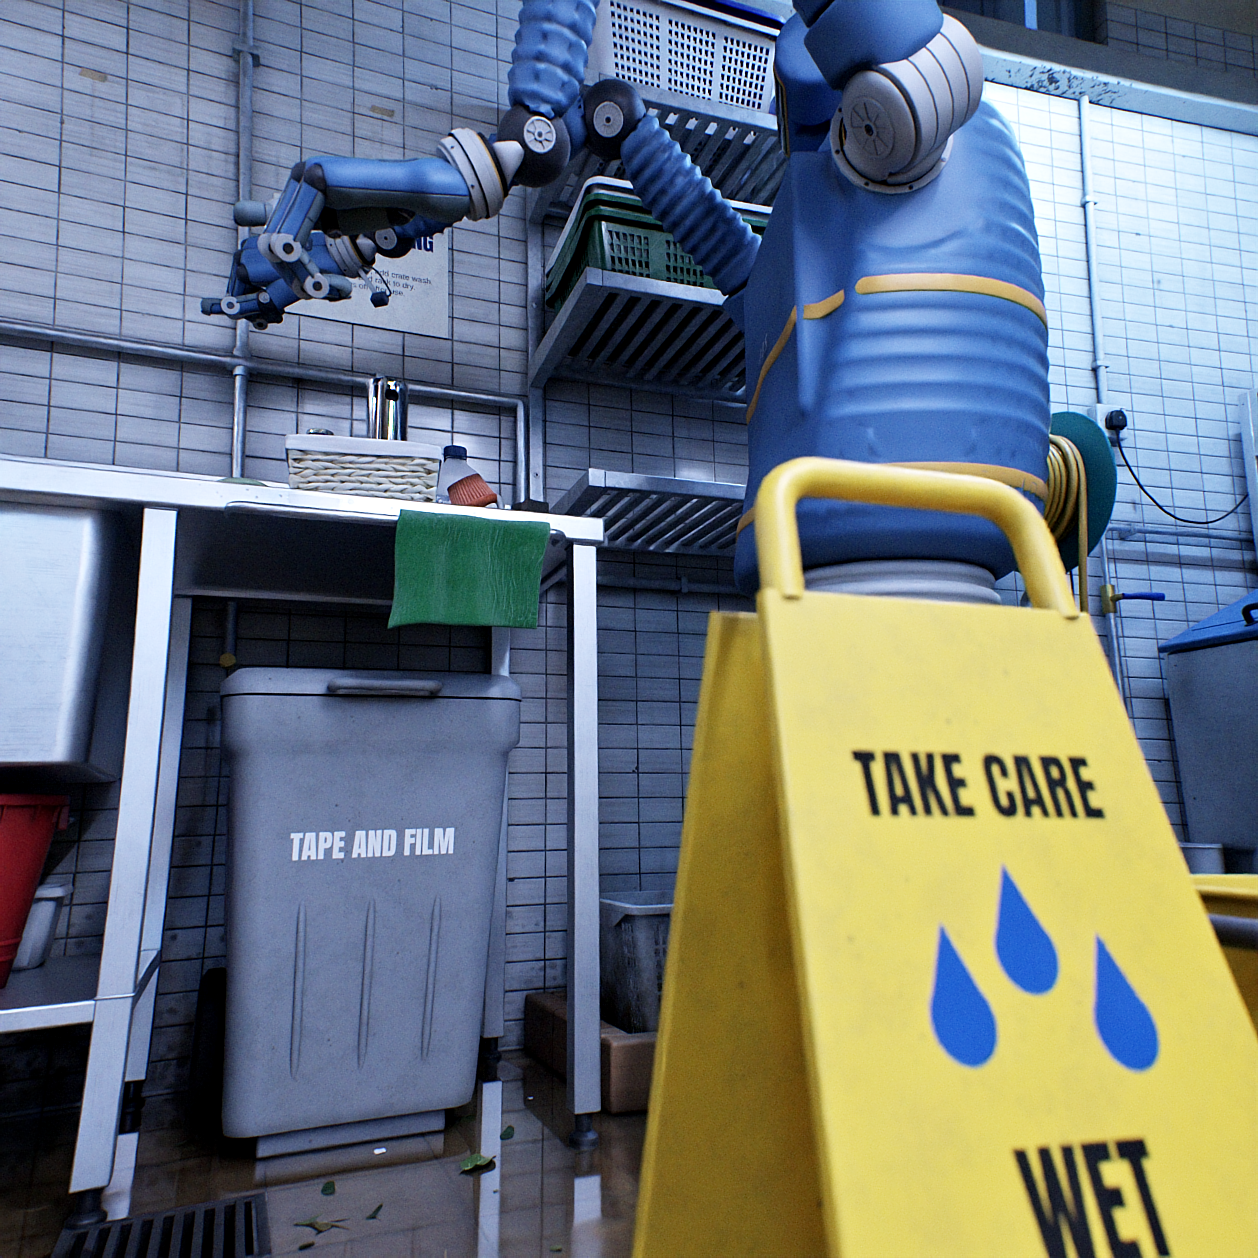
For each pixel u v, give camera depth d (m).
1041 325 1.327
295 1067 1.423
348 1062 1.446
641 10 2.081
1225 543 2.845
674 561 2.295
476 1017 1.518
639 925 1.709
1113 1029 0.504
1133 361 2.859
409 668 2.053
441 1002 1.493
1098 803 0.557
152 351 1.969
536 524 1.474
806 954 0.464
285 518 1.427
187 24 2.151
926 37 1.174
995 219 1.293
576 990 1.442
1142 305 2.905
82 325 1.976
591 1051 1.434
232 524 1.489
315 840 1.457
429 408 2.168
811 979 0.459
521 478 2.165
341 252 1.788
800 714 0.513
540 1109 1.584
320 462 1.628
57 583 1.363
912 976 0.477
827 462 0.587
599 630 2.204
